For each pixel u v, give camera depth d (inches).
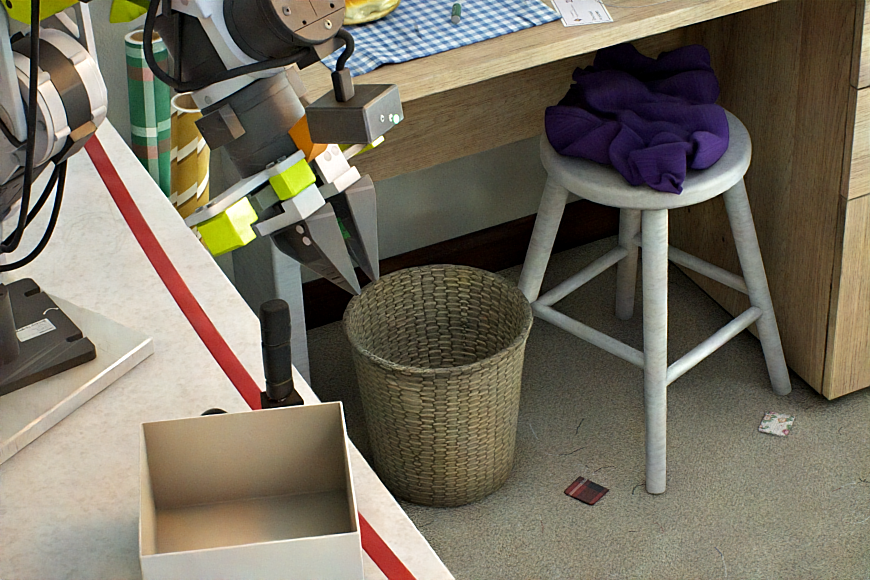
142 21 46.36
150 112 92.49
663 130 103.91
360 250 47.81
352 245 47.89
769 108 111.21
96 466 57.43
